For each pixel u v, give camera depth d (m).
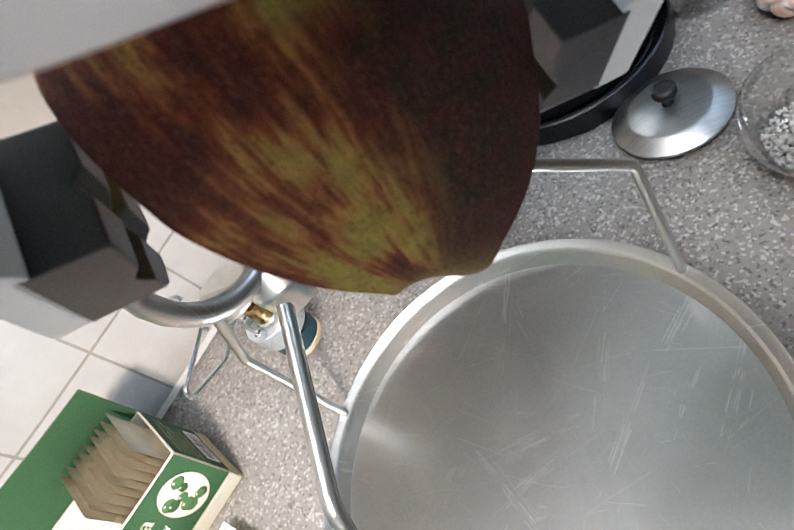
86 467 0.477
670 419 0.352
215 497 0.499
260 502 0.489
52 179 0.065
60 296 0.066
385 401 0.467
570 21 0.072
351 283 0.071
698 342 0.366
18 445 0.526
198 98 0.058
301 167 0.060
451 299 0.480
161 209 0.061
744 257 0.382
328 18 0.059
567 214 0.470
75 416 0.478
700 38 0.490
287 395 0.534
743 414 0.335
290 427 0.512
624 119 0.472
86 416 0.484
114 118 0.060
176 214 0.061
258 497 0.492
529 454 0.386
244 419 0.547
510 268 0.462
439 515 0.397
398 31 0.061
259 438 0.525
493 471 0.393
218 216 0.060
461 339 0.458
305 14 0.059
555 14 0.072
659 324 0.384
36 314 0.067
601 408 0.376
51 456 0.474
